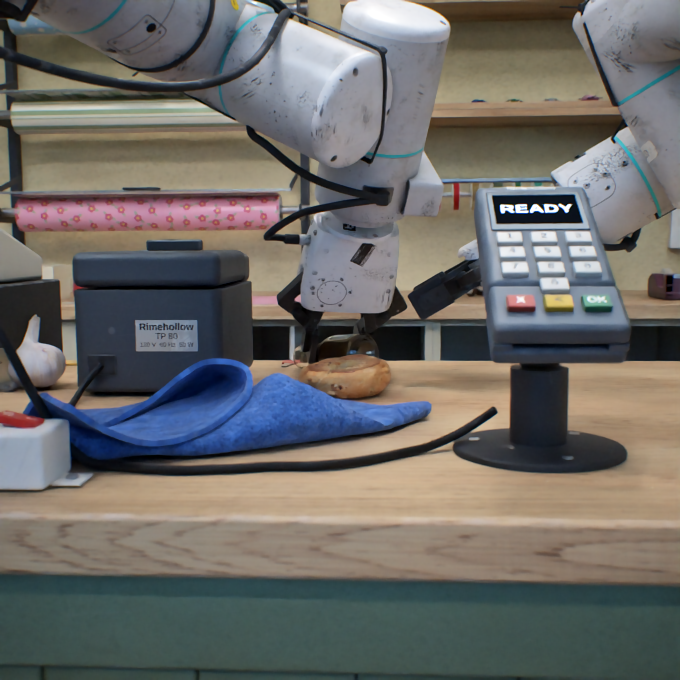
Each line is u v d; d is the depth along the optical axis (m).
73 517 0.498
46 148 2.742
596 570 0.481
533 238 0.608
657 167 0.834
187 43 0.702
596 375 0.992
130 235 2.754
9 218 2.679
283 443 0.649
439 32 0.786
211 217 2.551
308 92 0.725
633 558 0.479
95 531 0.497
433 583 0.523
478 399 0.848
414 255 2.703
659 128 0.807
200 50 0.717
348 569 0.490
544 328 0.539
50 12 0.622
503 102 2.423
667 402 0.825
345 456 0.627
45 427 0.555
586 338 0.541
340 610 0.528
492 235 0.621
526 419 0.618
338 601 0.528
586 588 0.517
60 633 0.541
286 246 2.725
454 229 2.687
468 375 0.999
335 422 0.662
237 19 0.773
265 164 2.703
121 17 0.647
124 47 0.680
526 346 0.553
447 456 0.624
